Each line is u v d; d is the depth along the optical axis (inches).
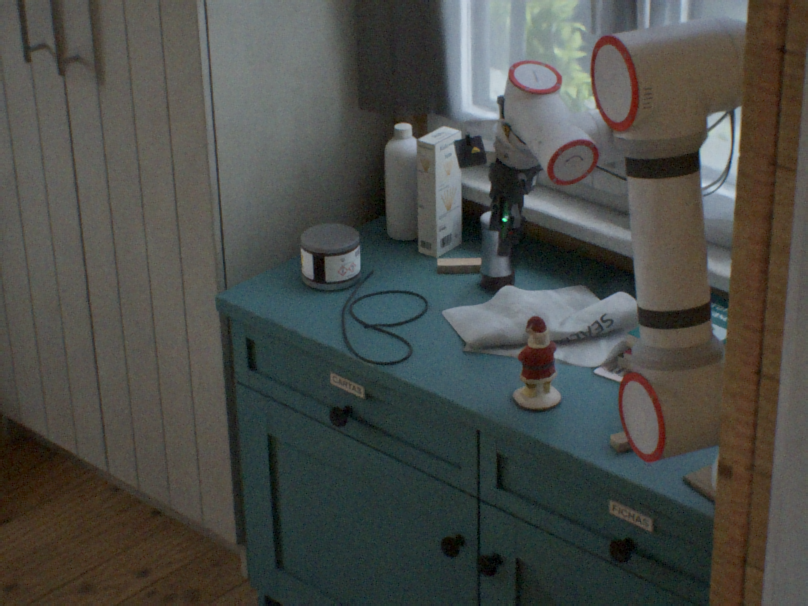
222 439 130.40
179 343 129.83
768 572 79.99
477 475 110.03
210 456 132.19
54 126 130.90
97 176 129.45
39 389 145.23
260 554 128.71
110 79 124.37
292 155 125.80
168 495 137.84
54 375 142.93
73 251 134.93
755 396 77.91
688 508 98.30
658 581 102.72
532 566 110.01
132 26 120.67
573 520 106.15
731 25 90.12
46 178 133.95
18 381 147.03
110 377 137.54
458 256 124.65
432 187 122.29
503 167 109.93
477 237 127.12
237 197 123.12
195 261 125.09
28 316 142.47
